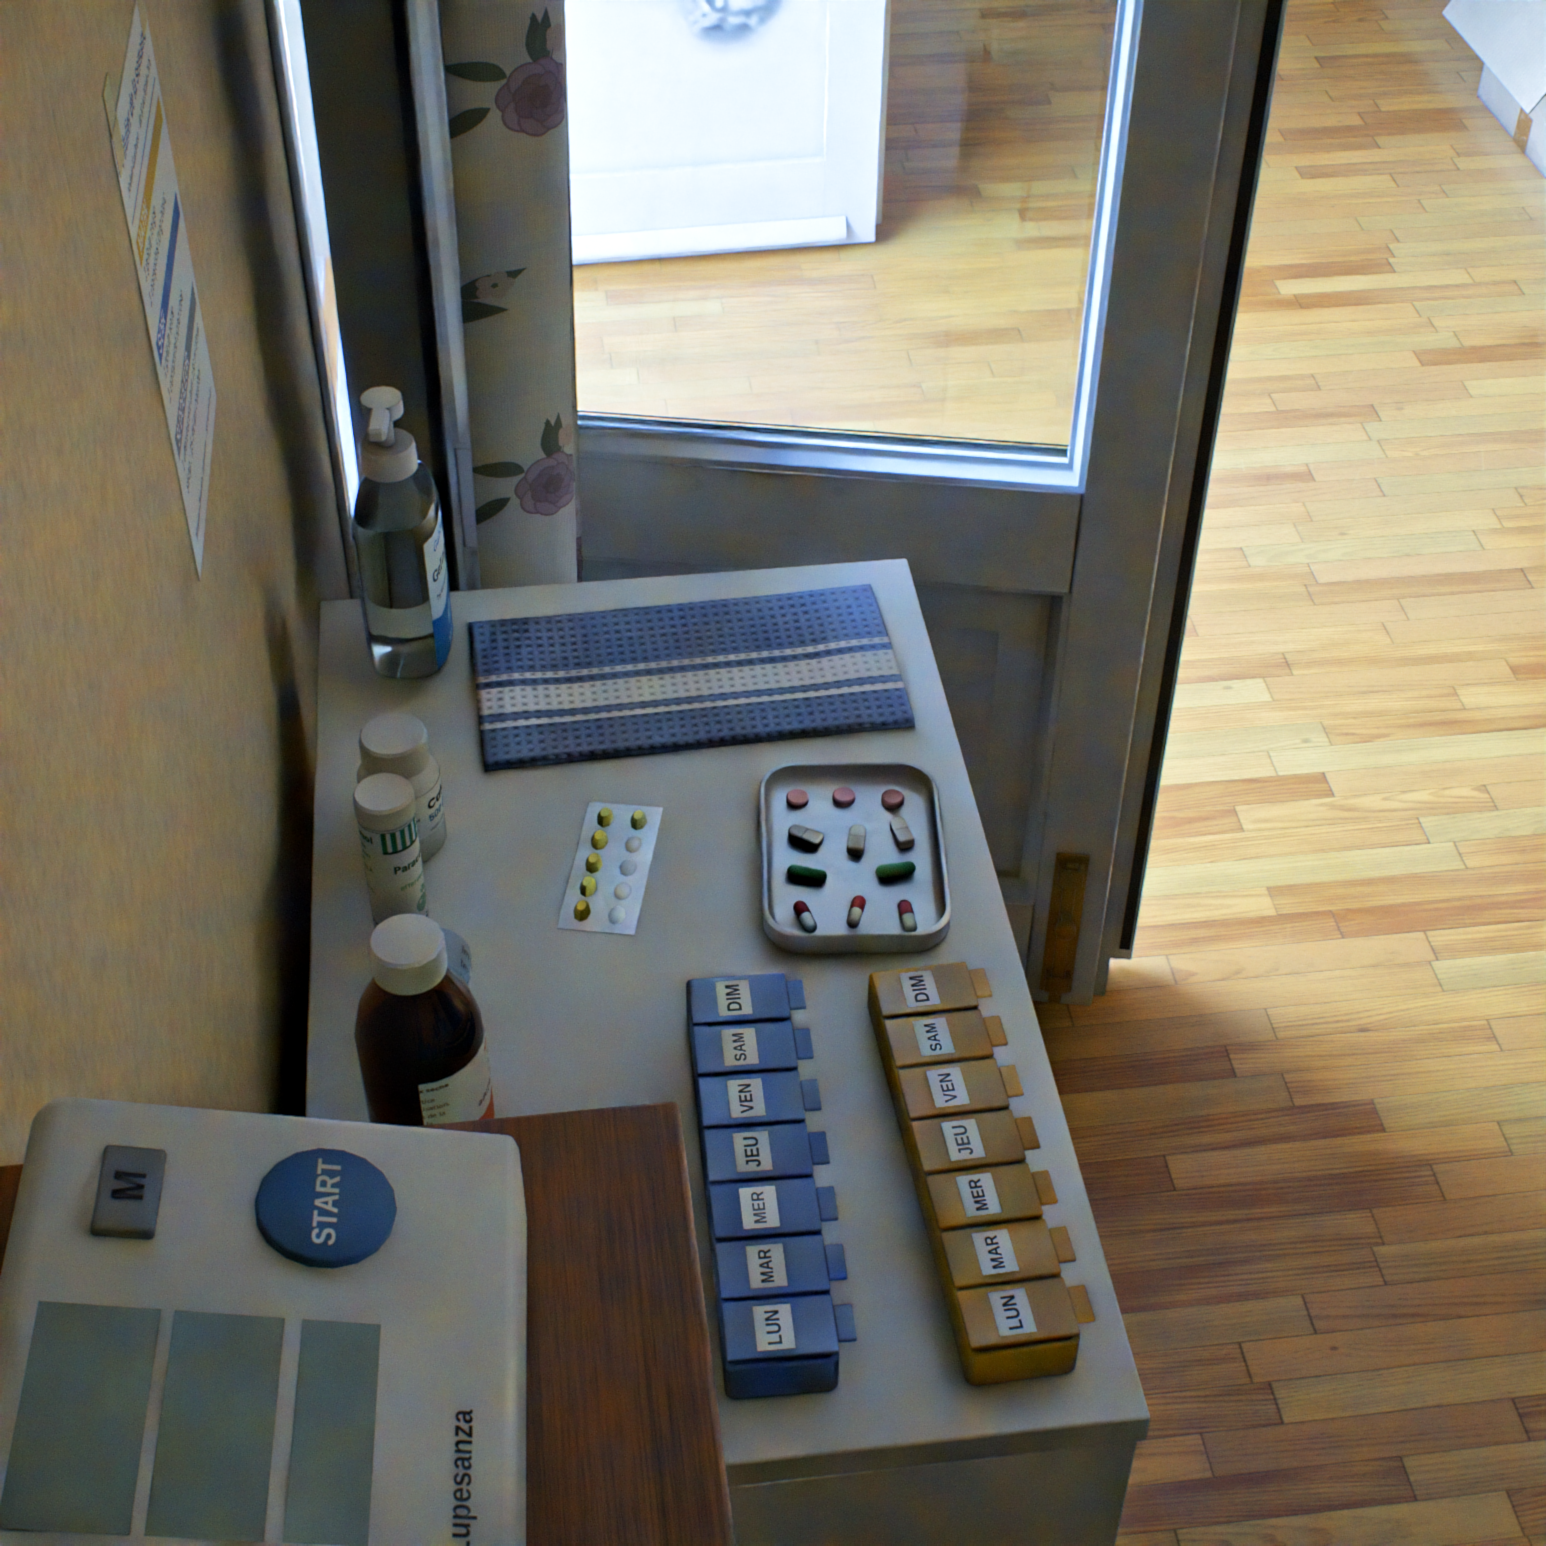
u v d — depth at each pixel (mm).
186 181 1082
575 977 1144
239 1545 434
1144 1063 2152
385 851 1108
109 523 805
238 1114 508
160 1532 431
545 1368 515
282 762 1287
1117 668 1911
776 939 1153
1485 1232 2011
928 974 1113
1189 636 2624
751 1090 1058
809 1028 1121
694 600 1371
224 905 1012
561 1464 498
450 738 1277
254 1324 469
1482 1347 1924
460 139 1291
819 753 1270
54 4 781
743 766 1262
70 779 702
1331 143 3518
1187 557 1904
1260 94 1630
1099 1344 989
